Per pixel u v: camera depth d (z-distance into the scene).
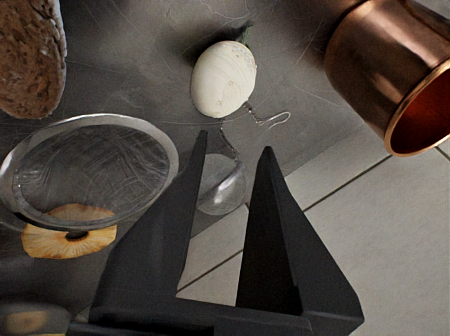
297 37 0.257
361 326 0.319
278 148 0.347
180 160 0.304
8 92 0.190
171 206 0.116
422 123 0.270
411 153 0.255
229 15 0.223
